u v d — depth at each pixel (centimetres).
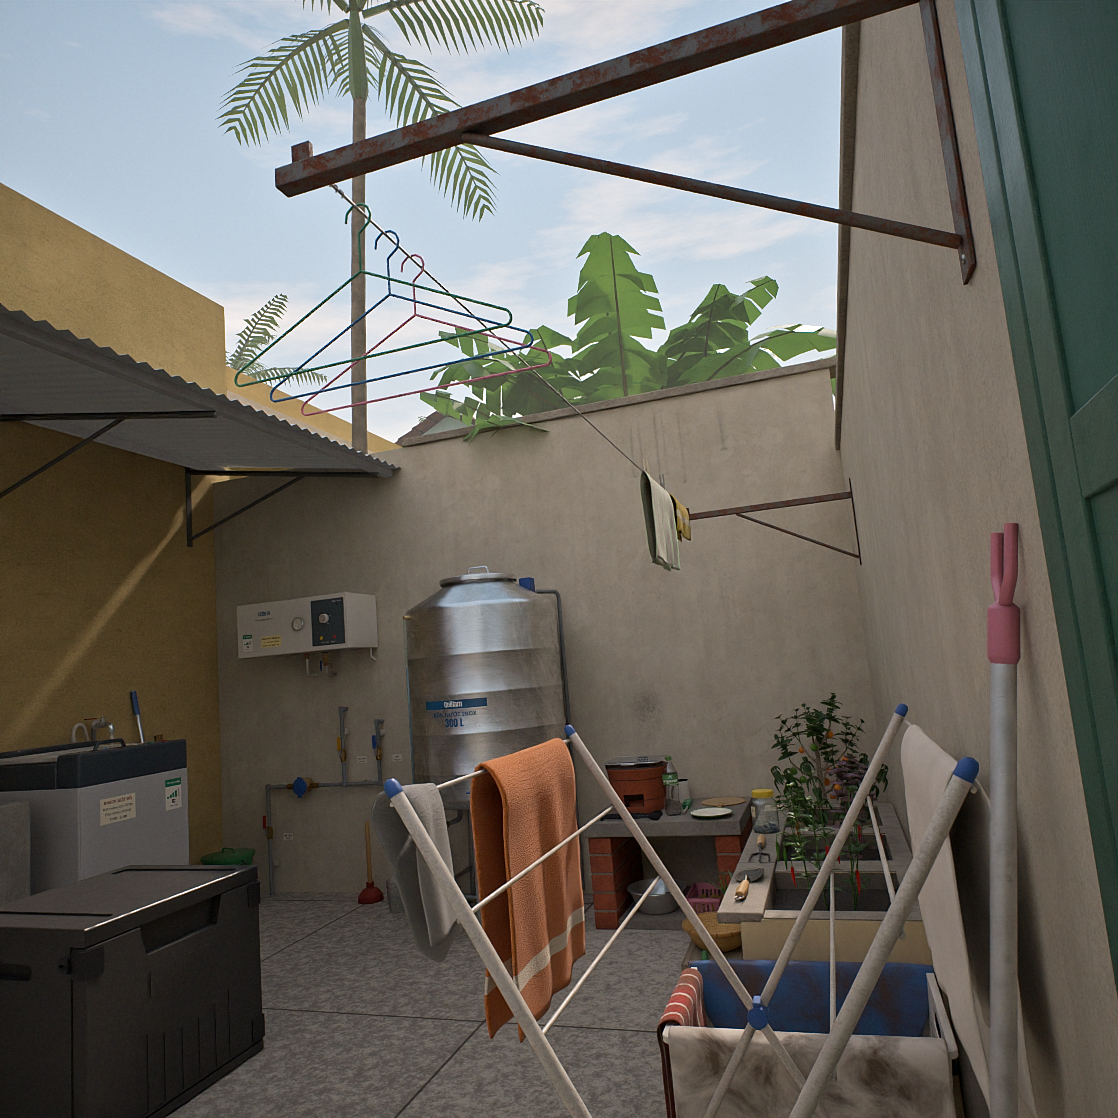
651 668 392.4
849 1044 136.1
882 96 104.7
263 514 475.1
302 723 452.7
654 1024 245.3
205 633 468.9
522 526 421.4
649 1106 200.4
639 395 405.6
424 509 441.0
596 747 397.4
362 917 384.5
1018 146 50.7
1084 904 57.7
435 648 351.5
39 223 396.5
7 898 287.1
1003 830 62.8
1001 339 60.8
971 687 94.1
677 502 298.5
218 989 236.4
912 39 80.2
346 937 355.9
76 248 415.6
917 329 100.3
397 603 440.7
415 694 359.0
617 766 360.7
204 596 471.7
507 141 82.0
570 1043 237.6
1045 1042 77.6
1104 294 41.1
